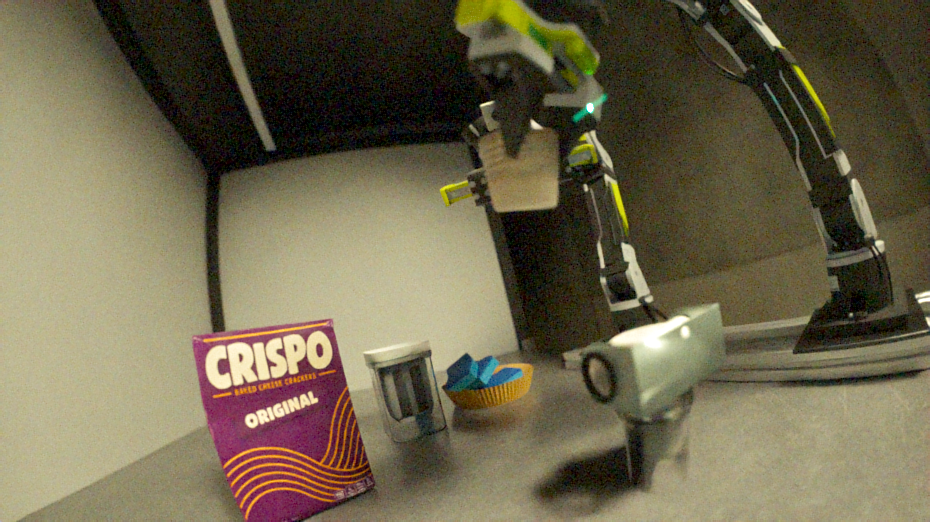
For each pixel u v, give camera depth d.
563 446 0.324
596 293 1.338
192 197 0.827
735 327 0.399
